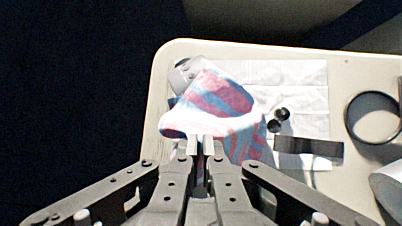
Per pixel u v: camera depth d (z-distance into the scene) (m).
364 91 0.388
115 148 1.159
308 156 0.388
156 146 0.407
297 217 0.086
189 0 0.591
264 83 0.406
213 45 0.421
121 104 1.181
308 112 0.396
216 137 0.175
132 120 1.169
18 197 1.164
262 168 0.107
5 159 1.189
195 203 0.083
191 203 0.083
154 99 0.417
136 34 1.217
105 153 1.159
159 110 0.414
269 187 0.096
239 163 0.337
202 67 0.289
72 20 1.250
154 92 0.418
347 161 0.384
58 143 1.181
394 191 0.358
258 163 0.112
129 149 1.154
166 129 0.206
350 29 1.147
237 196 0.079
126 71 1.199
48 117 1.199
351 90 0.396
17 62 1.244
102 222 0.087
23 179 1.172
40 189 1.161
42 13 1.266
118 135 1.165
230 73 0.412
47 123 1.196
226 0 0.571
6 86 1.233
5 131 1.206
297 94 0.400
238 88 0.278
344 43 1.142
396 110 0.388
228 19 0.680
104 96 1.192
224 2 0.582
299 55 0.408
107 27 1.233
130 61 1.203
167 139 0.407
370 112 0.390
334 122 0.392
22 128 1.202
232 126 0.211
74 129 1.183
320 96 0.398
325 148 0.387
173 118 0.210
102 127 1.175
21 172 1.177
